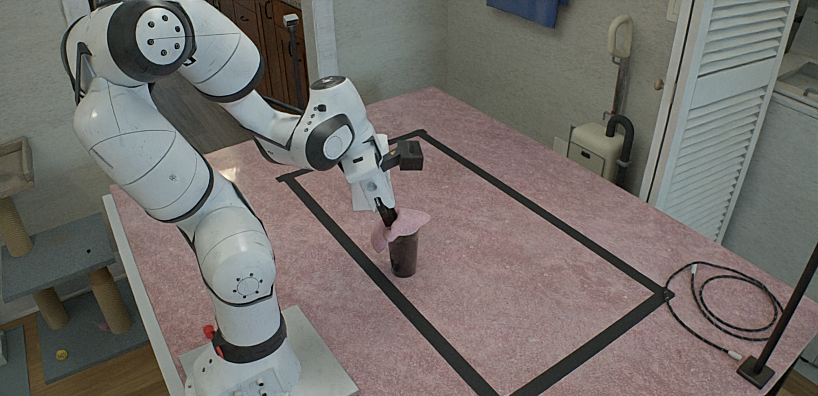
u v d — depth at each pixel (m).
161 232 1.449
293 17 1.709
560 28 2.149
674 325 1.125
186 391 0.990
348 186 1.618
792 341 1.061
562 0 2.026
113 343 2.002
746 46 1.416
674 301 1.185
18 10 1.681
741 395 0.962
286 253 1.367
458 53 2.764
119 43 0.601
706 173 1.621
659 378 1.013
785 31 1.460
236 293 0.758
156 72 0.635
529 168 1.679
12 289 1.699
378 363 1.076
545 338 1.115
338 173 1.680
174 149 0.710
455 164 1.708
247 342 0.912
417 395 1.010
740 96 1.520
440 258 1.339
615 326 1.132
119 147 0.657
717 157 1.595
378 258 1.344
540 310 1.183
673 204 1.597
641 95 1.929
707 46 1.320
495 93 2.626
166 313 1.196
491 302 1.209
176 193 0.721
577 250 1.348
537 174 1.649
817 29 1.917
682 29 1.289
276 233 1.437
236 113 0.939
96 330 2.057
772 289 1.196
